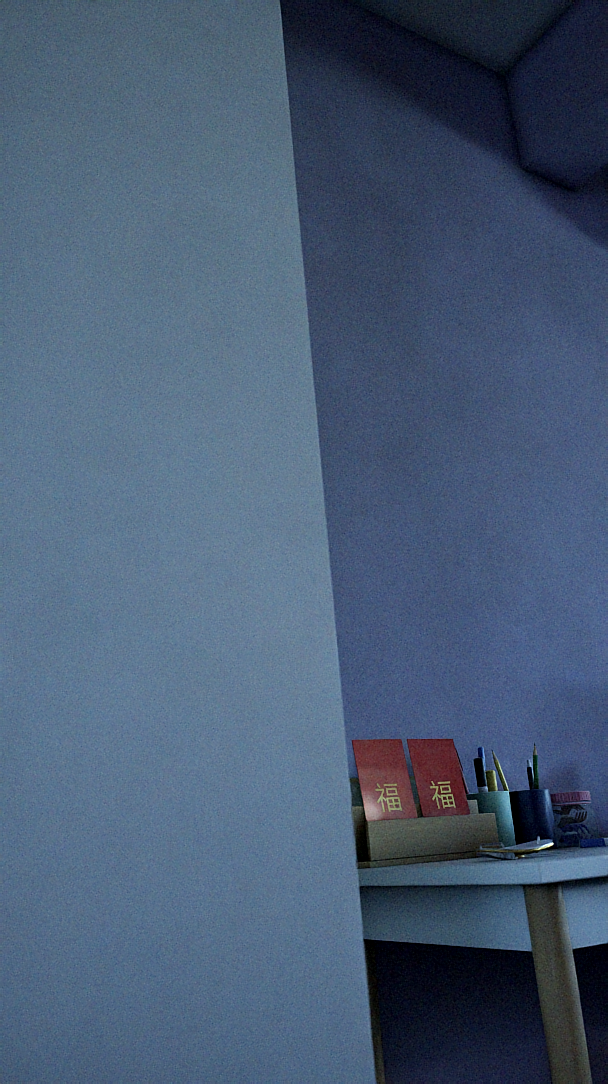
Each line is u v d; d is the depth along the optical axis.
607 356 2.122
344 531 1.545
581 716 1.693
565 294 2.116
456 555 1.662
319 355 1.648
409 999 1.322
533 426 1.898
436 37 2.166
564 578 1.793
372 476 1.619
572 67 2.078
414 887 1.144
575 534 1.854
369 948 1.234
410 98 2.053
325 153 1.839
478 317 1.921
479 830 1.308
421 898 1.130
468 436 1.784
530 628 1.699
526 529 1.783
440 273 1.904
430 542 1.639
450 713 1.535
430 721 1.507
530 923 0.956
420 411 1.737
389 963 1.325
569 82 2.082
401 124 2.003
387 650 1.509
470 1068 1.337
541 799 1.442
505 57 2.238
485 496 1.753
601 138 2.113
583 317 2.123
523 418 1.889
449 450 1.743
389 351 1.747
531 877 0.935
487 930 1.024
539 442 1.891
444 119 2.094
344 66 1.966
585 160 2.179
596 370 2.081
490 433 1.820
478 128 2.155
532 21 2.144
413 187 1.952
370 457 1.631
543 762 1.607
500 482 1.788
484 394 1.850
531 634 1.695
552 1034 0.915
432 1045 1.317
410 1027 1.309
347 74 1.962
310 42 1.932
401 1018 1.306
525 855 1.199
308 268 1.707
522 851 1.058
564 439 1.937
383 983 1.310
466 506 1.717
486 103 2.208
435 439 1.733
